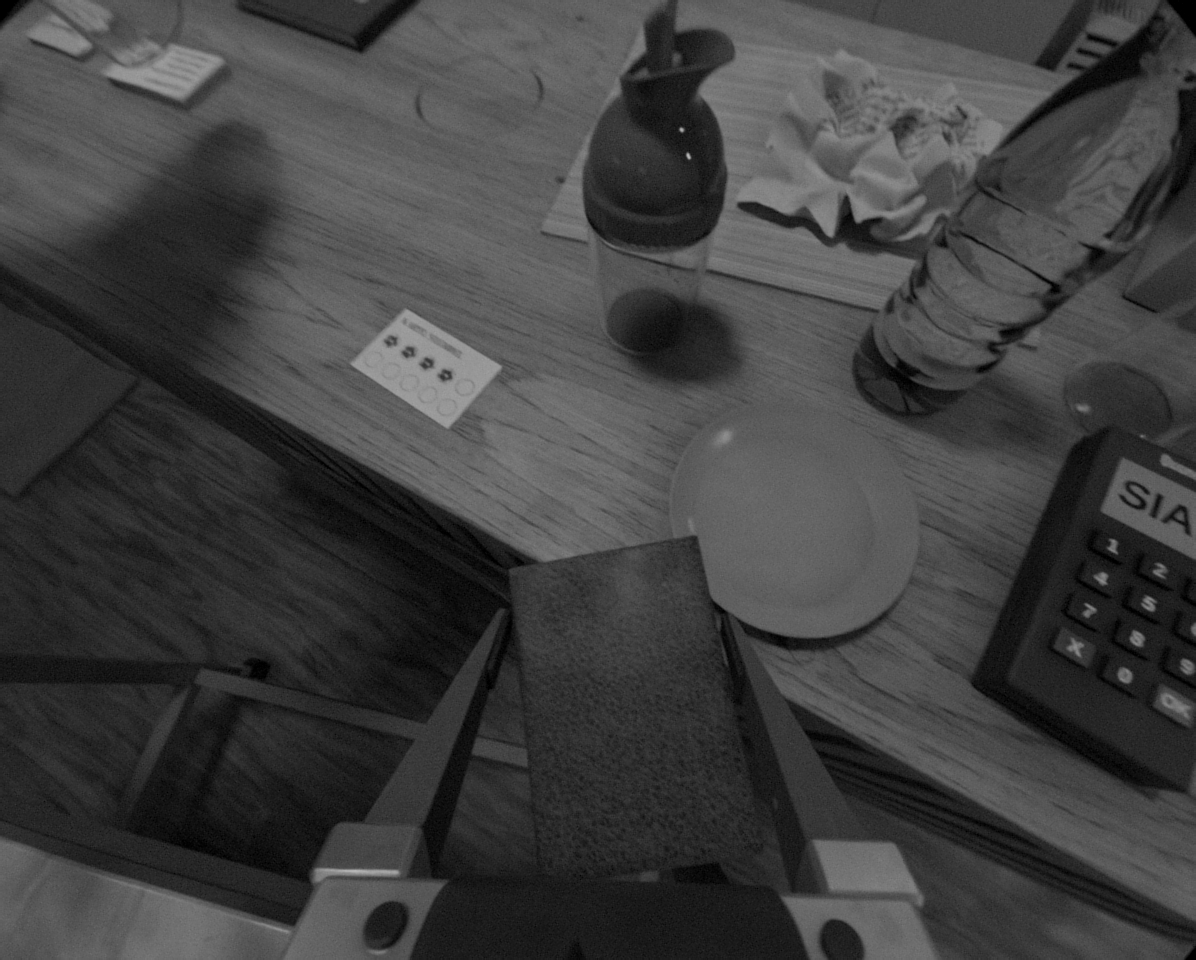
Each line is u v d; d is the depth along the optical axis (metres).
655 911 0.070
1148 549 0.249
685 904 0.072
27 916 0.226
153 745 0.905
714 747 0.162
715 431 0.293
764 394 0.319
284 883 0.260
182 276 0.372
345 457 0.328
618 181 0.219
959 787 0.240
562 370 0.331
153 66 0.448
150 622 1.190
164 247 0.383
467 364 0.334
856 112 0.380
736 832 0.155
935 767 0.243
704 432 0.289
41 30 0.483
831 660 0.262
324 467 0.514
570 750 0.167
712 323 0.340
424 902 0.085
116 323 0.359
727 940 0.066
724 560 0.279
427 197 0.392
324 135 0.422
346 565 1.222
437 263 0.368
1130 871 0.226
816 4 1.274
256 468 1.323
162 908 0.226
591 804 0.162
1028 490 0.291
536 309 0.349
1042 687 0.229
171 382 0.607
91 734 1.108
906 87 0.412
